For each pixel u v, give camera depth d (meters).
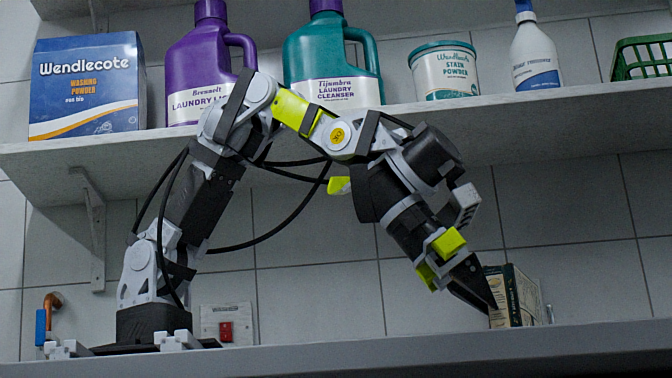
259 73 1.591
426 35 2.187
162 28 2.316
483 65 2.138
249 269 2.047
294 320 1.990
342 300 1.990
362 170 1.431
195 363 1.319
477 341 1.270
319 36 2.077
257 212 2.093
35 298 2.101
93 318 2.062
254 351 1.312
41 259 2.133
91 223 2.084
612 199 1.978
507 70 2.125
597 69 2.091
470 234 1.999
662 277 1.904
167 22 2.320
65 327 2.064
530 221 1.989
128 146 1.957
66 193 2.125
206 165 1.605
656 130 1.933
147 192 2.127
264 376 1.298
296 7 2.278
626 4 2.144
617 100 1.837
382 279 1.993
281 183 2.100
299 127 1.522
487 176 2.040
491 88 2.115
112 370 1.334
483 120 1.891
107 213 2.150
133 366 1.332
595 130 1.930
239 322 1.987
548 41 1.959
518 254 1.967
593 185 1.996
